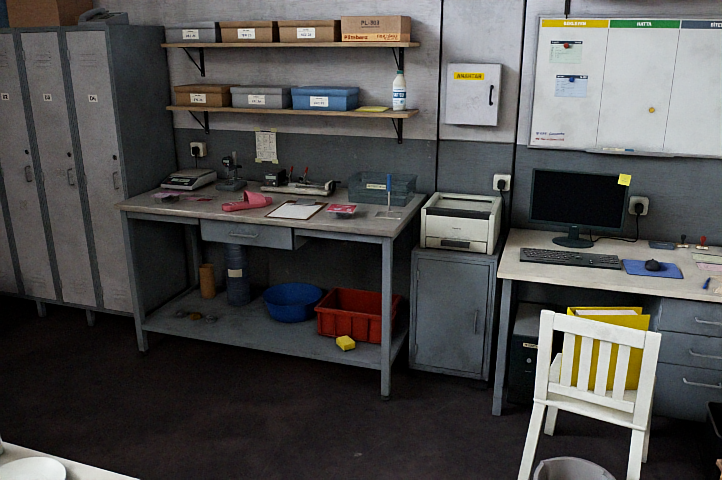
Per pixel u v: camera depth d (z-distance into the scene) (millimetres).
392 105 3226
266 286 3827
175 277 3862
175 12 3453
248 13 3319
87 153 3352
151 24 3523
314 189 3297
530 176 3114
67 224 3557
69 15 3356
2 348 3480
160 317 3434
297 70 3331
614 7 2760
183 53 3516
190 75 3545
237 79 3459
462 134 3157
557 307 3279
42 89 3318
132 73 3280
